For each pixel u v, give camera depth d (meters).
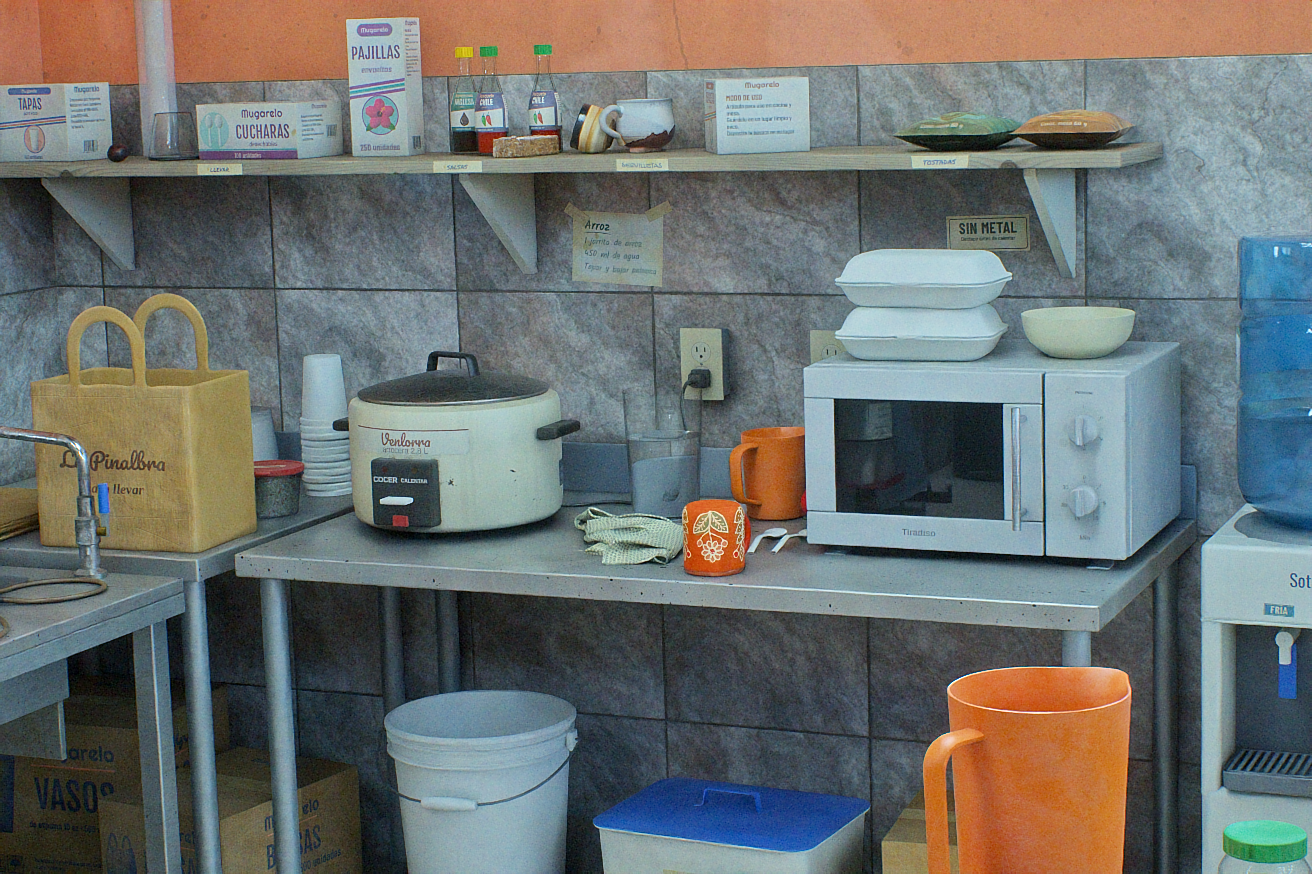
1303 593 3.381
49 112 4.287
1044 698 2.084
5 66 4.420
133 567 3.779
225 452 3.840
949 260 3.555
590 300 4.154
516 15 4.128
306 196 4.338
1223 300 3.743
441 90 4.204
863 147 3.874
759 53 3.972
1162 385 3.619
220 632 4.547
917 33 3.866
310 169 4.009
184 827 3.975
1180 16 3.705
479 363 4.254
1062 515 3.470
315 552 3.755
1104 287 3.811
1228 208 3.720
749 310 4.045
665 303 4.102
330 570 3.701
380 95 4.082
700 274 4.069
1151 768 3.897
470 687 4.358
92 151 4.329
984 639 3.973
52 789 4.253
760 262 4.025
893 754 4.064
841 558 3.592
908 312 3.592
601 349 4.160
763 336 4.043
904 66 3.882
